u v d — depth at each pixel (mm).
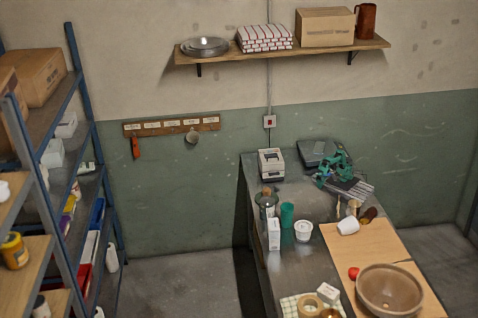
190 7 2527
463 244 3481
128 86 2728
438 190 3498
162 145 2975
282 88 2865
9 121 1589
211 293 3155
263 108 2924
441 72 2949
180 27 2579
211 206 3299
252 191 2694
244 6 2562
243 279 3256
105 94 2737
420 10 2706
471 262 3316
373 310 1788
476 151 3312
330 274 2103
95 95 2732
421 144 3240
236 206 3328
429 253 3411
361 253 2209
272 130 3021
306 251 2240
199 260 3438
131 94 2758
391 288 1974
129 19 2520
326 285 1981
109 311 2859
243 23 2613
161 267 3389
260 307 3035
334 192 2655
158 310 3045
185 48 2537
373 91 2960
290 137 3068
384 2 2652
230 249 3529
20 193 1586
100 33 2541
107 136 2889
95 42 2564
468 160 3375
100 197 3047
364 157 3238
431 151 3286
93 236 2823
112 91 2732
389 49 2815
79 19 2486
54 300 1992
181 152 3022
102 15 2490
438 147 3274
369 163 3272
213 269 3352
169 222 3329
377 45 2469
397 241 2273
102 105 2772
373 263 1979
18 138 1628
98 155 2896
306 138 3089
